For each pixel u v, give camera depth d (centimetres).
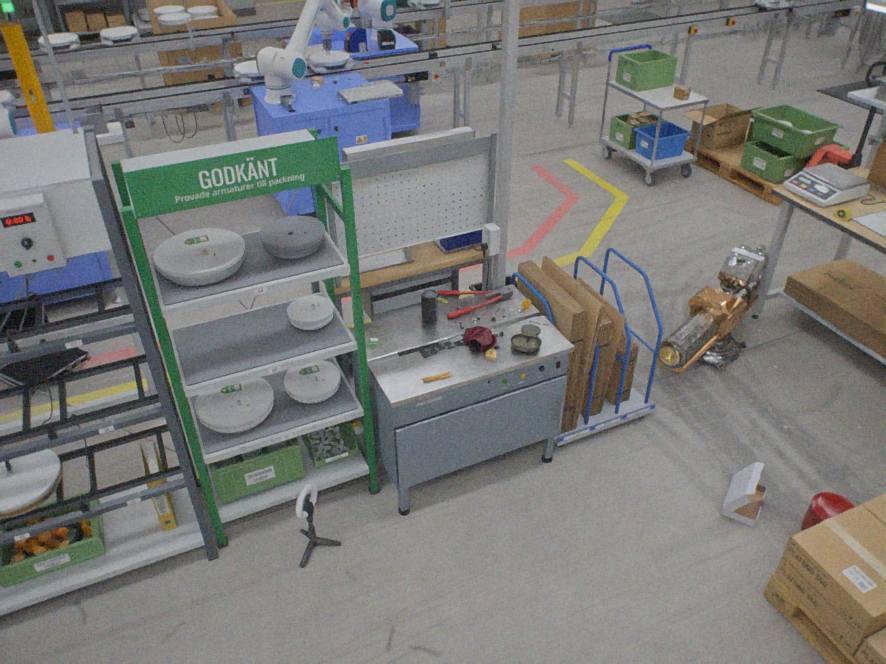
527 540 335.6
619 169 668.3
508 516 346.9
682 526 341.3
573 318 336.6
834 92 832.8
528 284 363.5
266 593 314.4
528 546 332.9
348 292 353.1
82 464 376.6
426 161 328.9
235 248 275.6
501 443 346.1
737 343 447.7
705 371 432.9
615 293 364.3
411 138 325.1
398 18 789.6
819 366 435.8
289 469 336.9
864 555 281.2
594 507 350.9
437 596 312.5
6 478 289.7
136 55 722.5
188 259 269.3
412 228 348.4
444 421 320.7
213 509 319.6
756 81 870.1
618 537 336.5
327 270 279.2
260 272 277.7
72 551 305.9
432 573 321.8
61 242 226.2
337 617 304.9
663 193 627.2
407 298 376.0
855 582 271.5
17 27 392.9
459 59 659.1
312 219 295.0
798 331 464.4
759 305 468.7
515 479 365.7
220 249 275.1
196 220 594.4
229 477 324.0
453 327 342.9
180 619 304.8
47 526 281.2
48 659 291.0
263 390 324.2
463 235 370.4
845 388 419.4
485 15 1145.5
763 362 439.3
